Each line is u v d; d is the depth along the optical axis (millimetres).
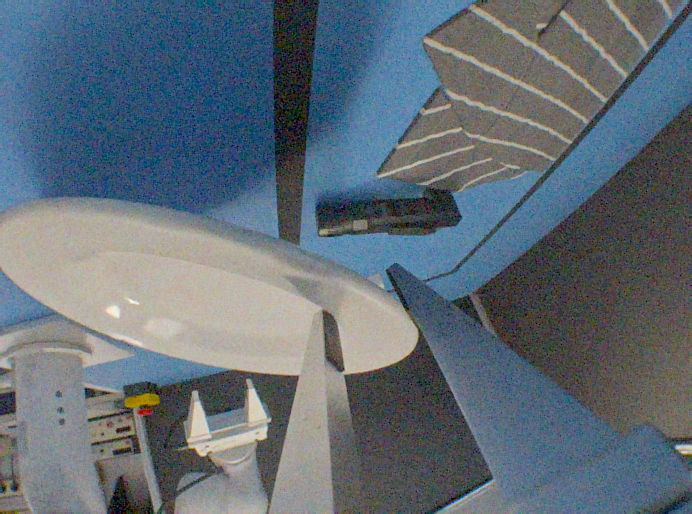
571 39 175
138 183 191
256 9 124
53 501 238
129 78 129
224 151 198
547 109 246
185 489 332
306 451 76
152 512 990
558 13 157
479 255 653
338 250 394
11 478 990
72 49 103
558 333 738
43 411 274
